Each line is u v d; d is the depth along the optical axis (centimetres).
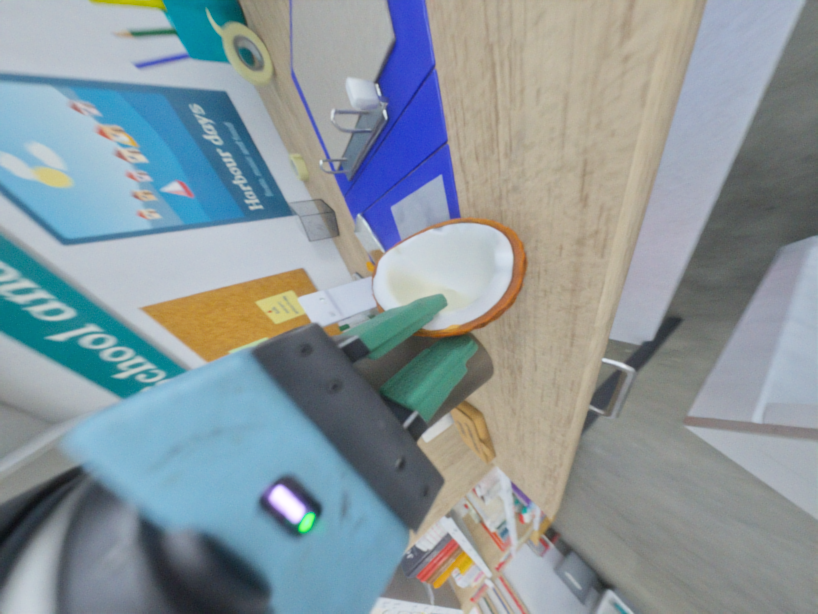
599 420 107.8
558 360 14.8
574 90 7.6
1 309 31.9
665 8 5.6
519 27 7.9
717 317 56.6
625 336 60.7
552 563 244.8
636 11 5.9
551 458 22.9
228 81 36.3
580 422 18.3
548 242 11.1
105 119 31.5
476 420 31.7
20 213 30.6
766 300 27.1
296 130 32.3
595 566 211.0
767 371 17.2
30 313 33.3
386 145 17.1
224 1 24.2
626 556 155.3
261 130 40.3
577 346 13.0
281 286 50.3
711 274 53.5
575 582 214.1
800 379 16.7
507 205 11.8
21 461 30.8
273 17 20.8
